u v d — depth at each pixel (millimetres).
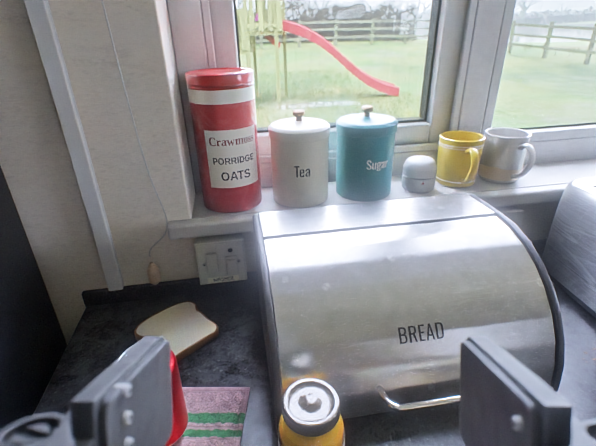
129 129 621
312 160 687
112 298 731
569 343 616
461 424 118
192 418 513
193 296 749
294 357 476
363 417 511
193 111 651
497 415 95
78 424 83
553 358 522
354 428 498
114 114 608
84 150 609
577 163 891
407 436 487
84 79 582
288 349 476
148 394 105
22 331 597
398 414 514
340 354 483
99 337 658
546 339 517
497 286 523
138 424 99
